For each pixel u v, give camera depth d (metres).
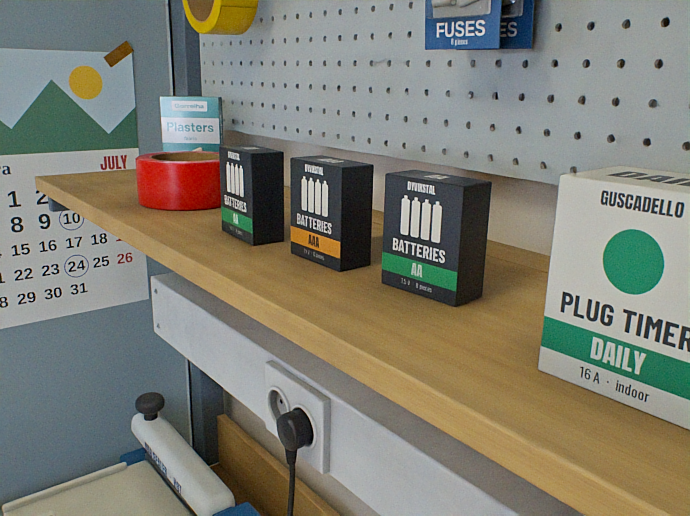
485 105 0.511
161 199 0.634
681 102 0.393
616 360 0.274
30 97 0.896
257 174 0.500
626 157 0.426
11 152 0.897
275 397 0.699
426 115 0.564
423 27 0.550
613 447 0.243
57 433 1.036
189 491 0.809
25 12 0.869
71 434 1.052
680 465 0.233
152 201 0.639
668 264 0.250
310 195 0.461
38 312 0.972
